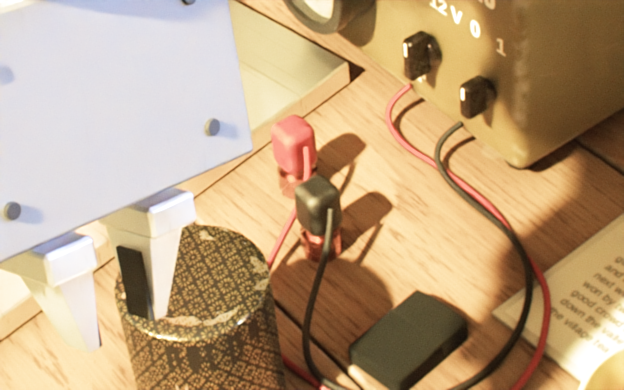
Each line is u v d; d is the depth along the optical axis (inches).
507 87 34.40
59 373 33.56
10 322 34.36
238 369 29.90
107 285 35.35
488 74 34.83
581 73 35.03
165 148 21.39
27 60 19.78
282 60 39.53
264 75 39.16
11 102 19.69
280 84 38.83
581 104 35.66
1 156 19.68
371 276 34.60
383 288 34.29
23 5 19.67
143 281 22.08
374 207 36.20
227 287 29.80
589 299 33.18
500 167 36.70
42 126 20.04
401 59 37.90
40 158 20.07
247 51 39.97
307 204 33.96
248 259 30.32
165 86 21.28
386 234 35.51
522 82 34.02
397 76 38.49
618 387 26.58
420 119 38.30
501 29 33.54
